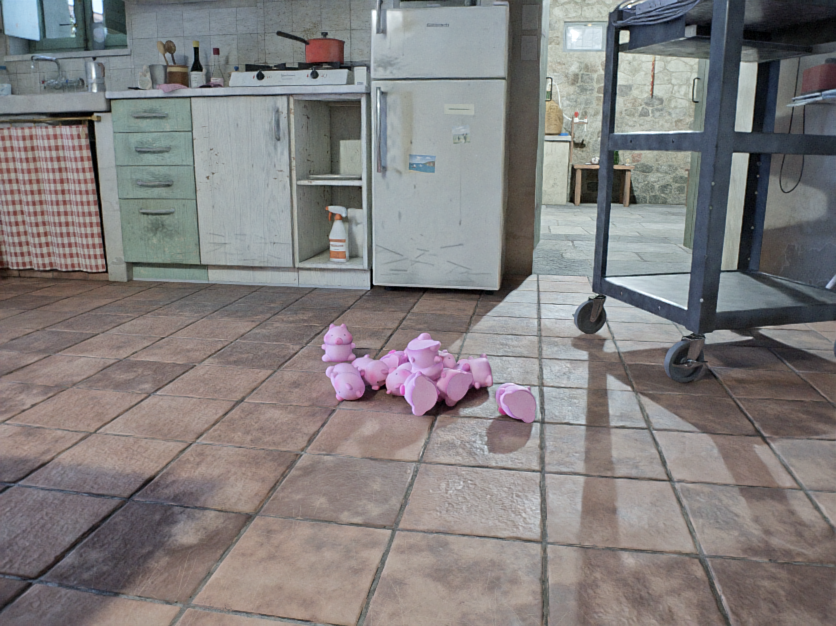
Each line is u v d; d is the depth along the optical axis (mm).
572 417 1582
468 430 1506
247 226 2963
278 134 2843
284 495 1217
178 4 3358
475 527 1118
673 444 1432
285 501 1196
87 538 1069
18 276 3252
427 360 1622
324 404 1654
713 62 1631
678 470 1315
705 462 1348
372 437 1468
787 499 1197
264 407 1633
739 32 1592
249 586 957
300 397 1700
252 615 901
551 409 1631
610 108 2160
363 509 1172
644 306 1997
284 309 2640
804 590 941
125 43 3612
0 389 1726
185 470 1307
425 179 2747
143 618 884
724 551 1041
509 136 3240
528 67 3149
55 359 1983
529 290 3006
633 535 1091
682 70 7489
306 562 1018
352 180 2905
